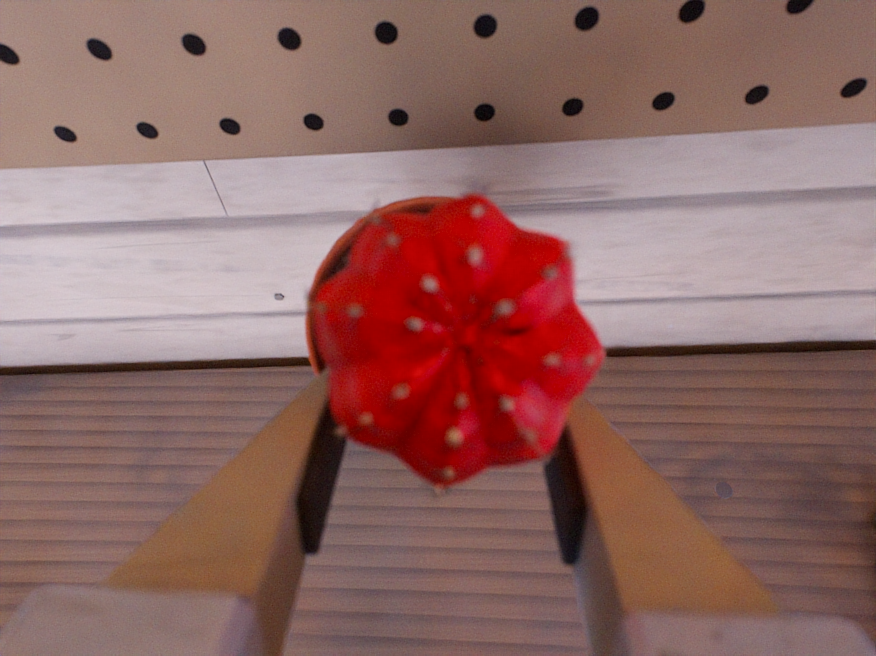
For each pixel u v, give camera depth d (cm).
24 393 34.4
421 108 16.8
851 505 27.7
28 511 30.4
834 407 30.3
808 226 25.5
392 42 15.1
